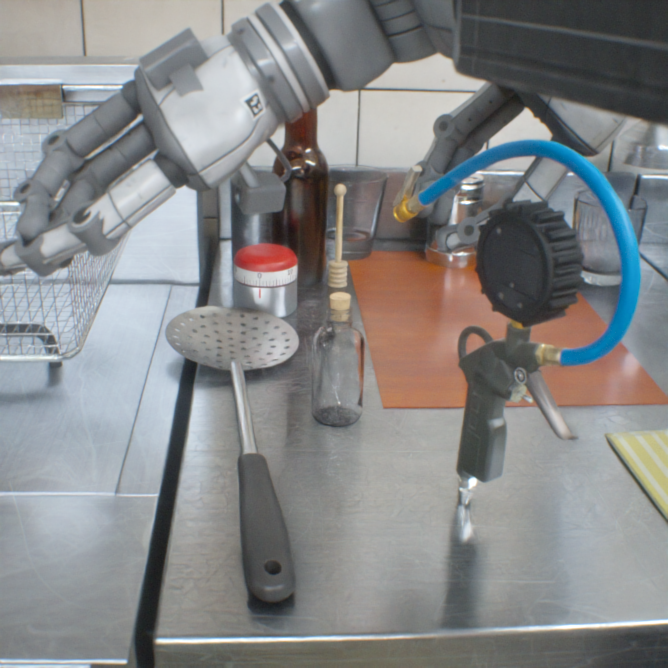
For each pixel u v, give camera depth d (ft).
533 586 1.641
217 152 1.382
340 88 1.467
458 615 1.566
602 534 1.793
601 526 1.818
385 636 1.520
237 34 1.413
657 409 2.293
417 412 2.252
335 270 3.012
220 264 3.225
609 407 2.298
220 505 1.859
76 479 1.911
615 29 0.895
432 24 1.262
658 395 2.359
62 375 2.363
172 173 1.400
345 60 1.418
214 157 1.385
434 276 3.159
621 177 3.481
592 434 2.168
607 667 1.587
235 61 1.396
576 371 2.484
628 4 0.872
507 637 1.536
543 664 1.571
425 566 1.692
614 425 2.211
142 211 1.406
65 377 2.353
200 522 1.802
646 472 1.989
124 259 2.980
